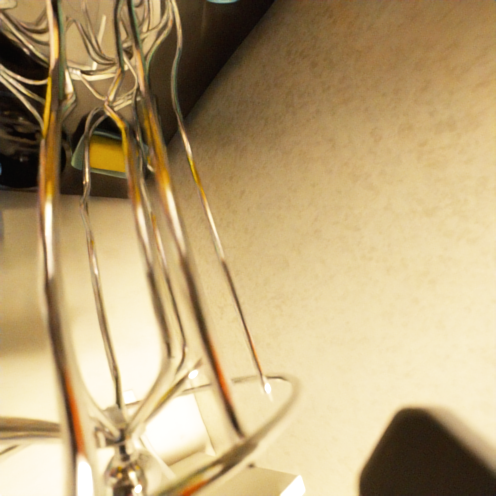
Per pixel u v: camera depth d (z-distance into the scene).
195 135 0.407
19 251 0.349
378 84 0.199
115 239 0.474
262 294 0.308
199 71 0.318
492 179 0.144
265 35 0.293
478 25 0.148
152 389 0.073
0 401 0.262
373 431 0.203
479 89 0.147
